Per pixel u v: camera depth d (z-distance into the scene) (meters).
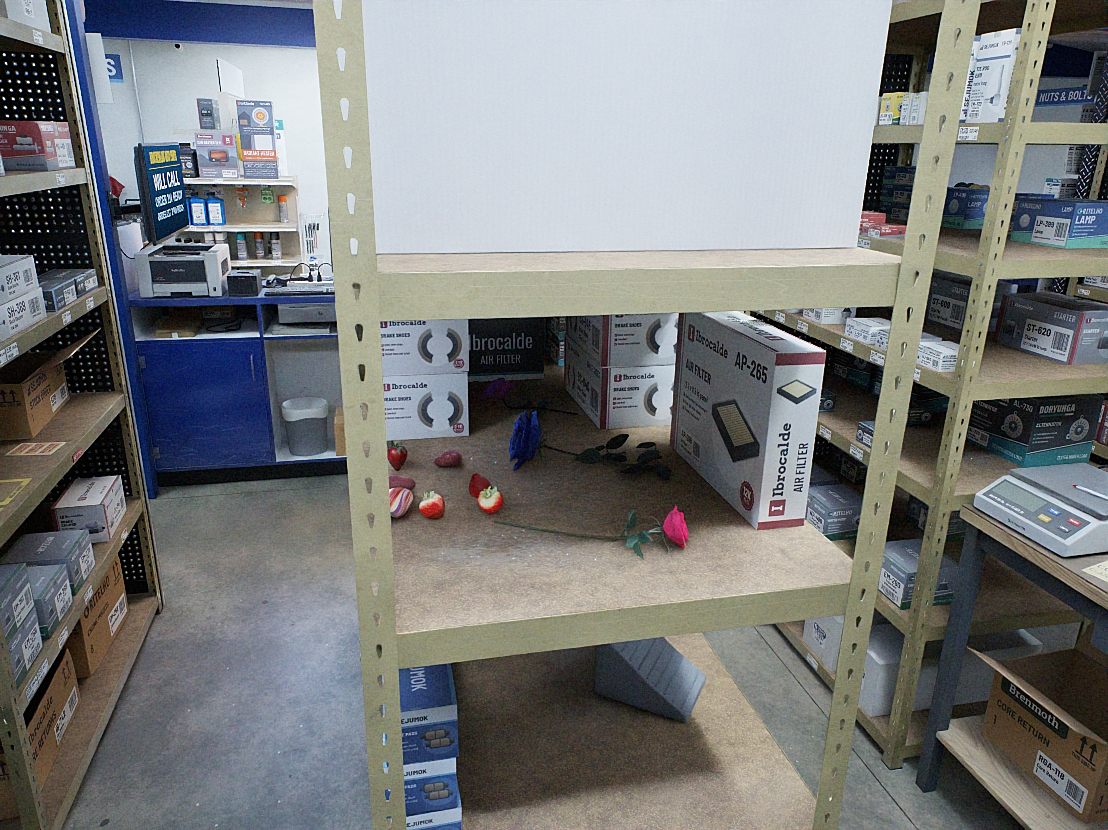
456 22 0.774
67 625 2.233
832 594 0.961
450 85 0.791
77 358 2.827
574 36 0.802
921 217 0.822
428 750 0.973
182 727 2.538
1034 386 2.080
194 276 3.917
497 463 1.293
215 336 4.049
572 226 0.864
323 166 8.797
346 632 3.033
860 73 0.883
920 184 0.810
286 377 4.467
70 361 2.825
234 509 4.012
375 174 0.801
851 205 0.931
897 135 2.222
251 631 3.030
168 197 3.872
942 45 0.768
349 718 2.586
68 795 2.184
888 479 0.921
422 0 0.761
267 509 4.018
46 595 2.141
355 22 0.651
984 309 1.966
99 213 2.686
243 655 2.890
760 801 1.130
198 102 6.447
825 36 0.861
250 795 2.282
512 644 0.882
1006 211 1.891
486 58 0.790
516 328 1.766
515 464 1.281
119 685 2.631
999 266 1.936
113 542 2.656
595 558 1.003
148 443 4.040
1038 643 2.582
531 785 1.149
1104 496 1.875
